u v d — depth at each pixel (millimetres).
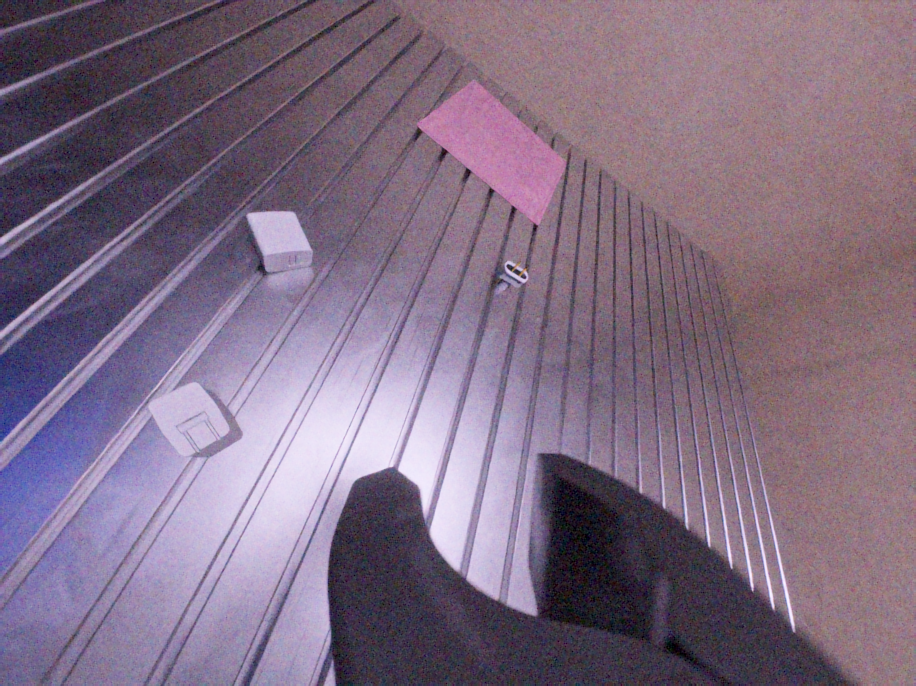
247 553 216
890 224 848
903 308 856
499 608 52
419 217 405
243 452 235
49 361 206
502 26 721
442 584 57
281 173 347
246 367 256
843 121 700
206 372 243
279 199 325
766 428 1022
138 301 239
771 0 584
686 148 830
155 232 262
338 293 316
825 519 825
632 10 645
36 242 224
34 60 267
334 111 406
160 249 259
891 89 637
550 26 699
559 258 513
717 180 875
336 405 277
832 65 633
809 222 902
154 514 203
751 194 881
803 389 979
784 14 594
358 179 382
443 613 51
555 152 643
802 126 727
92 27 301
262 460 239
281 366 268
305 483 246
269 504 231
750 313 1220
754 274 1097
